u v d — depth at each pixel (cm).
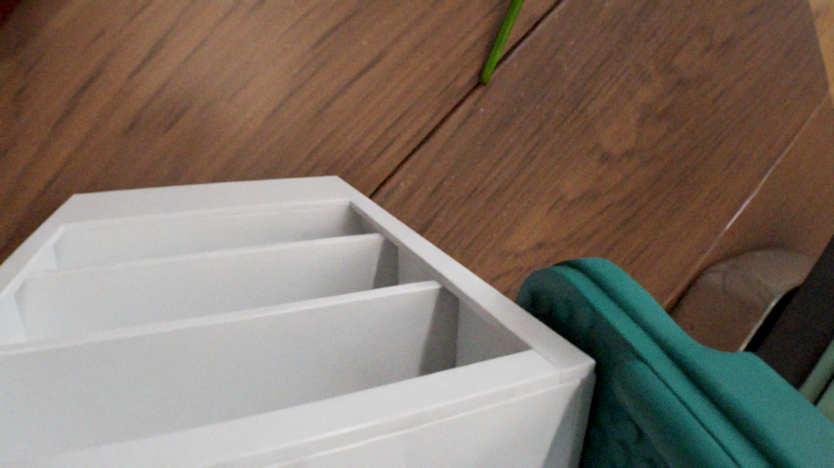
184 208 11.7
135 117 13.2
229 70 13.9
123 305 8.8
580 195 21.2
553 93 18.9
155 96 13.2
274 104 14.7
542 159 19.7
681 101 22.1
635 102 20.9
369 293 7.8
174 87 13.4
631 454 5.3
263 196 13.1
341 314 7.5
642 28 19.8
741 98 23.9
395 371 8.3
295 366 7.4
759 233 28.5
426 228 18.4
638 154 21.9
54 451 6.2
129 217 10.9
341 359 7.8
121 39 12.4
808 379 19.6
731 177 25.5
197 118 13.9
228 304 9.7
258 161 15.1
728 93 23.4
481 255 19.9
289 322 7.2
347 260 10.5
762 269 25.6
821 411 18.2
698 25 21.1
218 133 14.3
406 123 16.7
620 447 5.4
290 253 9.9
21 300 8.0
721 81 22.9
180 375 6.7
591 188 21.3
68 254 10.5
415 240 9.8
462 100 17.5
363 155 16.4
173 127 13.7
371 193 17.1
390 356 8.1
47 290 8.1
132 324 9.0
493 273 20.5
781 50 24.3
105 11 12.0
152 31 12.7
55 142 12.5
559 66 18.6
